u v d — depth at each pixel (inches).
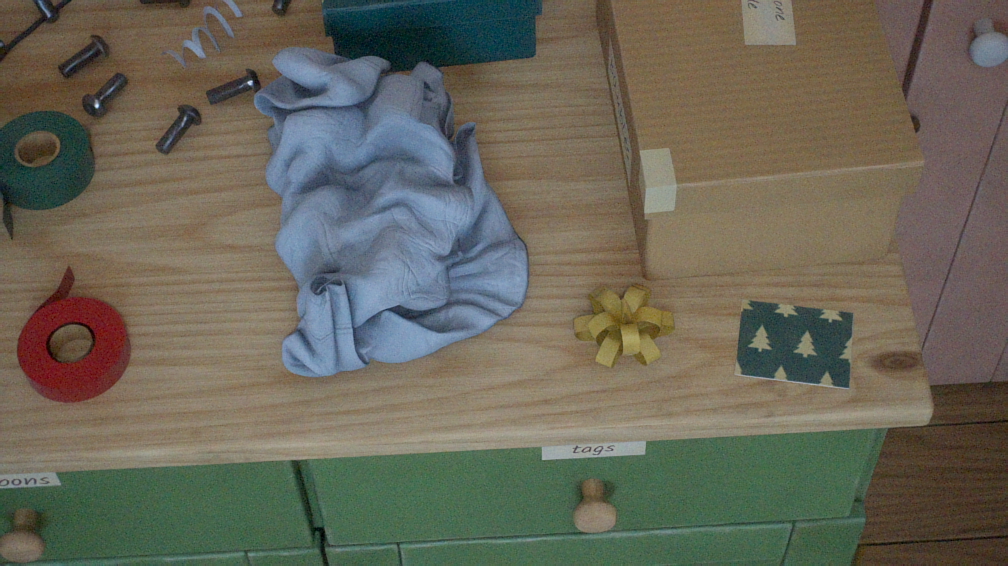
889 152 43.09
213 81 51.03
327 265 44.01
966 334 75.23
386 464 45.93
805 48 45.19
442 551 50.67
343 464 45.81
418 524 49.07
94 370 44.31
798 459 46.90
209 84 50.96
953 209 67.25
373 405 44.39
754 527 50.43
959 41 58.91
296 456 44.30
